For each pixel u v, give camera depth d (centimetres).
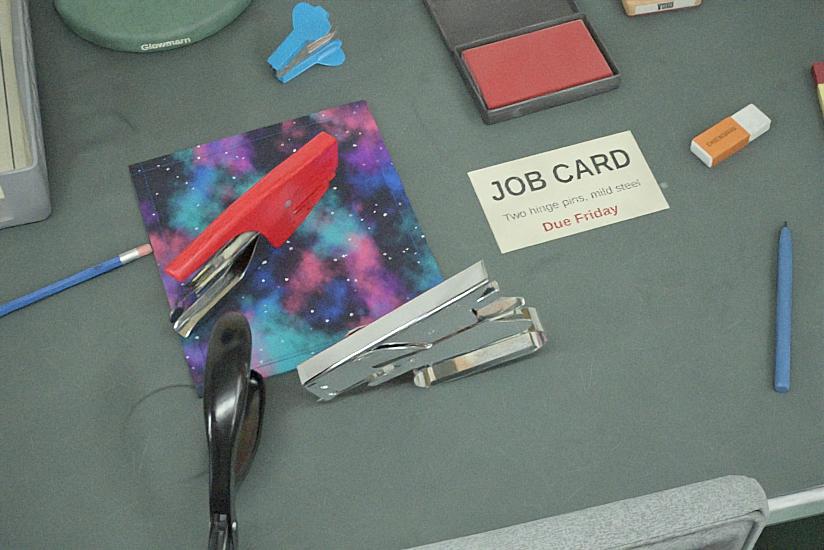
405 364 100.7
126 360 105.7
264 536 97.9
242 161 115.1
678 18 122.7
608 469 100.0
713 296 107.4
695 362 104.4
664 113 117.0
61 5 123.0
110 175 115.1
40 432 102.6
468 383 104.0
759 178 113.2
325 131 116.5
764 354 104.6
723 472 99.6
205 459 101.2
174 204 112.9
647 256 109.5
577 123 116.7
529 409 102.7
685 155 114.6
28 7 124.4
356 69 120.4
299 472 100.5
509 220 111.6
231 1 122.5
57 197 114.0
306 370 100.1
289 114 117.9
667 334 105.7
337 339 105.9
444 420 102.4
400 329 97.6
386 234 110.9
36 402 104.0
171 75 120.6
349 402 103.4
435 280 108.5
